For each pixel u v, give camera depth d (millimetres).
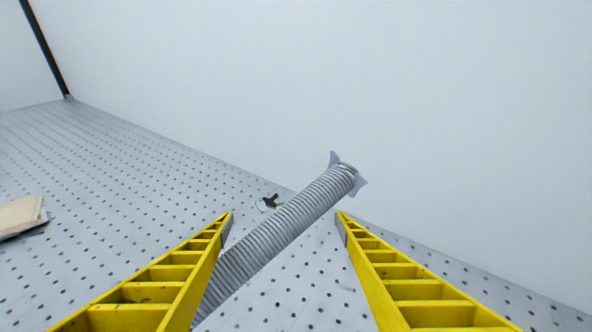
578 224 299
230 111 545
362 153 415
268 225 158
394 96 349
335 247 425
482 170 330
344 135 419
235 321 327
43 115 881
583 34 234
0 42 847
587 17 229
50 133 767
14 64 887
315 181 177
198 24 486
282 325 323
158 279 108
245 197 529
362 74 359
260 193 540
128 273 382
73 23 754
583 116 258
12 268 387
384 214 444
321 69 390
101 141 727
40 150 682
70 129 790
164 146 706
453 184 357
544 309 342
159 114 713
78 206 502
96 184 561
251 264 148
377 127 382
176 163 634
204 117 605
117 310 84
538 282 353
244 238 156
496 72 280
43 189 545
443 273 390
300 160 497
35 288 361
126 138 743
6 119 851
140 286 95
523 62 264
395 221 438
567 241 313
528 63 263
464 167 340
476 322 87
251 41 437
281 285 368
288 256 409
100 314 84
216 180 577
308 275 381
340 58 367
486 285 370
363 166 425
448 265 398
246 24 428
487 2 259
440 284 98
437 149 349
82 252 412
